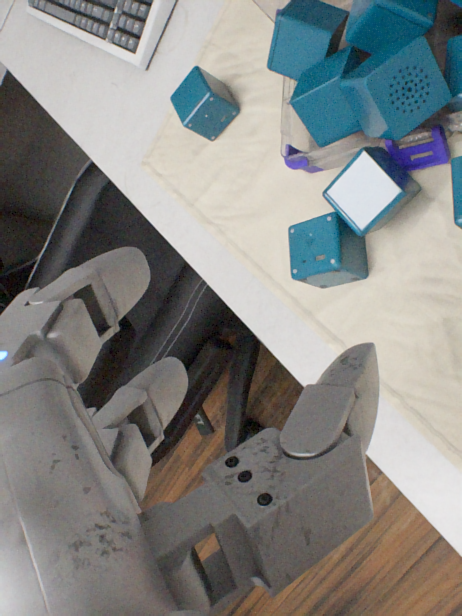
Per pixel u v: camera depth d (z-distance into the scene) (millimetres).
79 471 111
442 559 1036
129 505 115
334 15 399
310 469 125
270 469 128
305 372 444
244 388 1273
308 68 409
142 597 96
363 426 148
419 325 384
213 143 555
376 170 360
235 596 128
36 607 93
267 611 1283
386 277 406
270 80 513
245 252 505
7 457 112
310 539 128
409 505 1092
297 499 121
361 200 371
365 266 412
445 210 382
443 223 382
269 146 503
